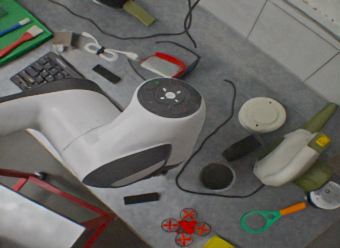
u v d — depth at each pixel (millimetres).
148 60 869
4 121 369
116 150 374
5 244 821
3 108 365
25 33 887
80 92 415
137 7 884
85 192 1564
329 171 692
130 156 379
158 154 395
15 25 892
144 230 768
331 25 369
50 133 405
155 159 394
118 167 375
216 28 920
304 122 848
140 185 797
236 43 908
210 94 864
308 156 603
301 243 765
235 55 897
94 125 389
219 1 858
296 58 821
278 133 839
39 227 835
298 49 786
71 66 879
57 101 402
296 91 872
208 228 772
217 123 843
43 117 405
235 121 845
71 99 405
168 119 366
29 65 859
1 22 911
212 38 911
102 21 920
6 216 841
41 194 1557
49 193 1559
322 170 690
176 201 788
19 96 388
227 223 775
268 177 651
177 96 381
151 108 366
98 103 414
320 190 755
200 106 394
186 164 807
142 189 794
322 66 771
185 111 371
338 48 683
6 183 1567
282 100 864
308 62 798
